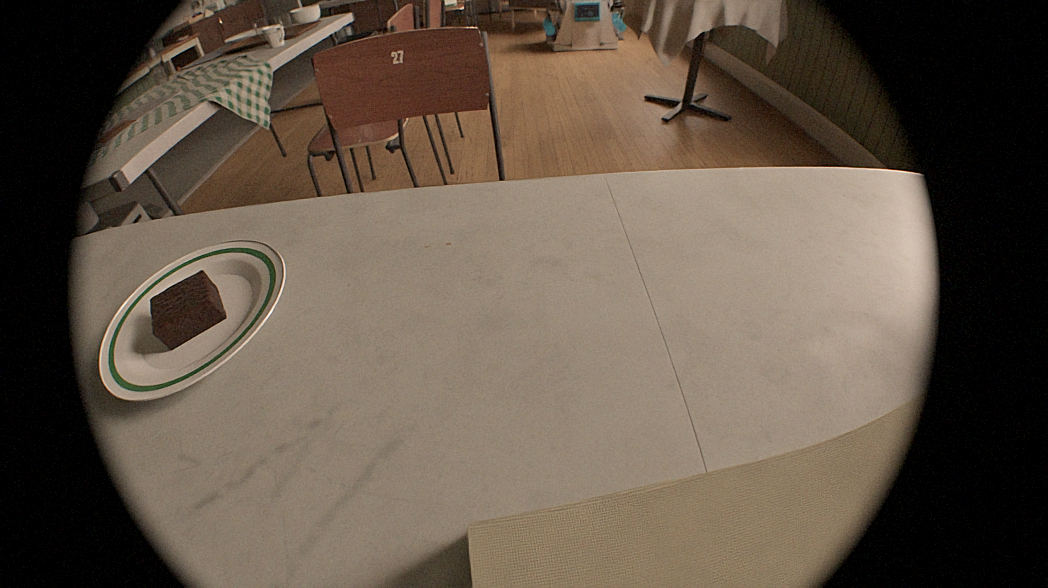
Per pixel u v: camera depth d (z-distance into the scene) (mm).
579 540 170
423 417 256
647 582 154
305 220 442
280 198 1991
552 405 254
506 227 396
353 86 865
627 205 405
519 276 343
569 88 2760
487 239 385
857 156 1694
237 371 295
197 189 2221
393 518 212
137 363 295
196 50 3281
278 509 218
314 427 256
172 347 306
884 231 345
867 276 306
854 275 308
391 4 5052
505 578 161
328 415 262
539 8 3905
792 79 2128
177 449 248
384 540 204
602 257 351
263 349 309
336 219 436
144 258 427
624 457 226
